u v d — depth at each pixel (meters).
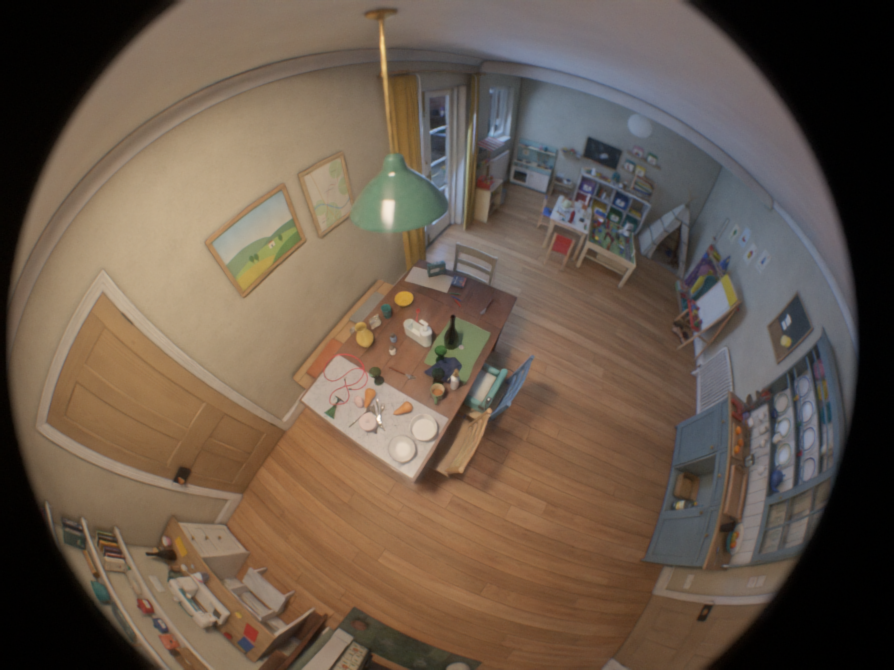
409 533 1.707
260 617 0.859
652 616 0.777
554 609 1.222
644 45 0.162
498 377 1.717
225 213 0.949
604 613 1.074
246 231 1.110
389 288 2.443
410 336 1.767
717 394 1.650
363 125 1.387
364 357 1.707
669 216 3.017
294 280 1.616
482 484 1.911
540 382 2.377
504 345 2.605
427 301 1.950
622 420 2.104
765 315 1.106
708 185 2.240
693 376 2.272
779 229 0.726
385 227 0.795
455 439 1.698
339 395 1.561
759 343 1.171
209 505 1.386
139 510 0.696
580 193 4.180
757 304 1.260
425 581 1.478
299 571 1.453
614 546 1.461
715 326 2.098
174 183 0.611
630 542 1.444
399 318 1.871
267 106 0.777
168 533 0.890
